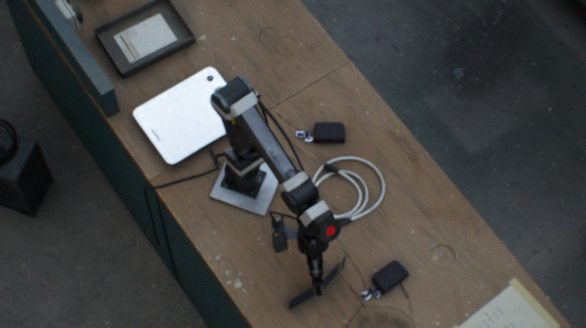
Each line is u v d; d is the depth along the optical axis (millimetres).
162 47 3034
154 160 2887
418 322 2696
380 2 4190
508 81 4040
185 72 3006
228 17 3087
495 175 3870
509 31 4138
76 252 3728
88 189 3833
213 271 2752
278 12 3095
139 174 3024
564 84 4037
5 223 3773
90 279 3686
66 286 3673
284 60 3025
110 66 3013
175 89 2948
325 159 2892
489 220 3793
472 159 3897
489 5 4190
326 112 2954
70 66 3013
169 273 3698
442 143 3924
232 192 2838
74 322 3618
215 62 3021
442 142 3926
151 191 2999
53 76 3534
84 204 3808
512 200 3827
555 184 3856
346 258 2769
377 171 2869
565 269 3714
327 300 2720
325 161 2889
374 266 2760
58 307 3640
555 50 4103
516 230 3777
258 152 2722
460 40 4118
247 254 2772
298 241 2599
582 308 3652
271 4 3107
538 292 2732
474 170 3878
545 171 3878
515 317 2702
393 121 2944
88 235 3756
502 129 3951
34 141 3582
